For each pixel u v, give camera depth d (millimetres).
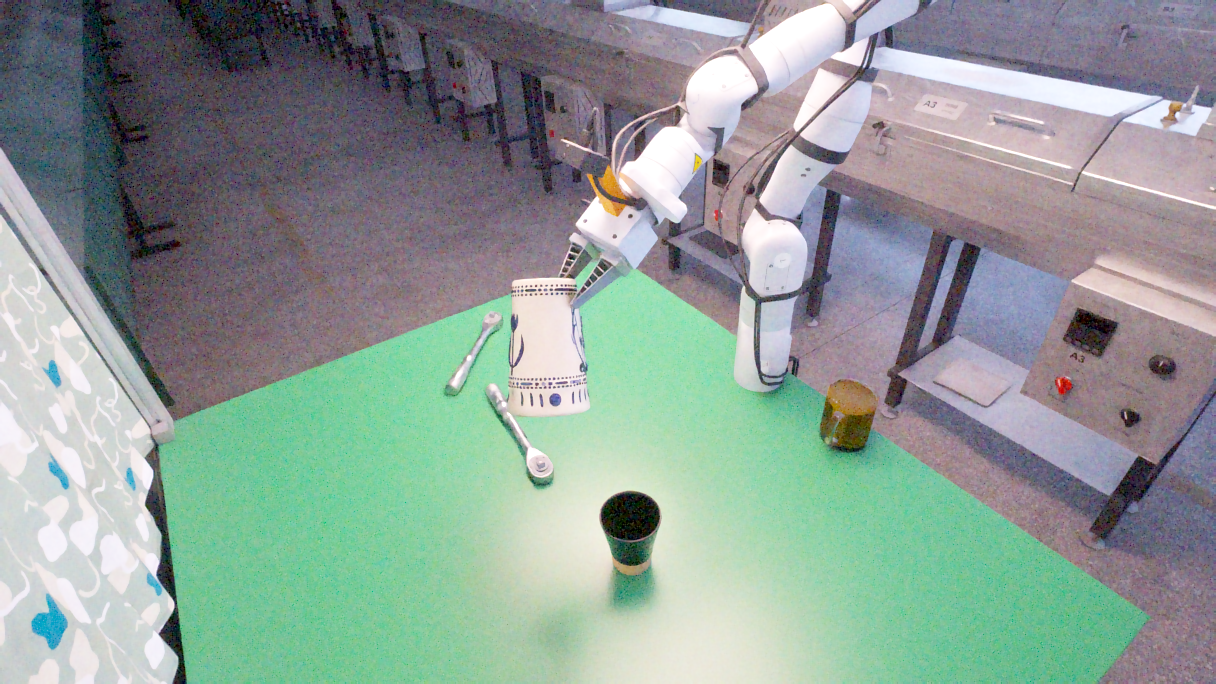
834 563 883
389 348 1340
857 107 885
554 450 1080
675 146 765
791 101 1948
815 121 906
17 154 1992
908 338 2025
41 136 2223
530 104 4060
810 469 1021
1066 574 853
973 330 2602
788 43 775
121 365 1069
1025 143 1467
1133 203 1319
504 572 895
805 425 1101
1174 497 1896
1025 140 1470
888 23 802
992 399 1925
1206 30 2202
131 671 673
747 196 2157
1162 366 1303
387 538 951
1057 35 2564
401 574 900
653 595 856
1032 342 2522
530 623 832
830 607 831
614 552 852
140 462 1045
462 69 3764
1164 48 2309
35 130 2251
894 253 3136
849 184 1924
